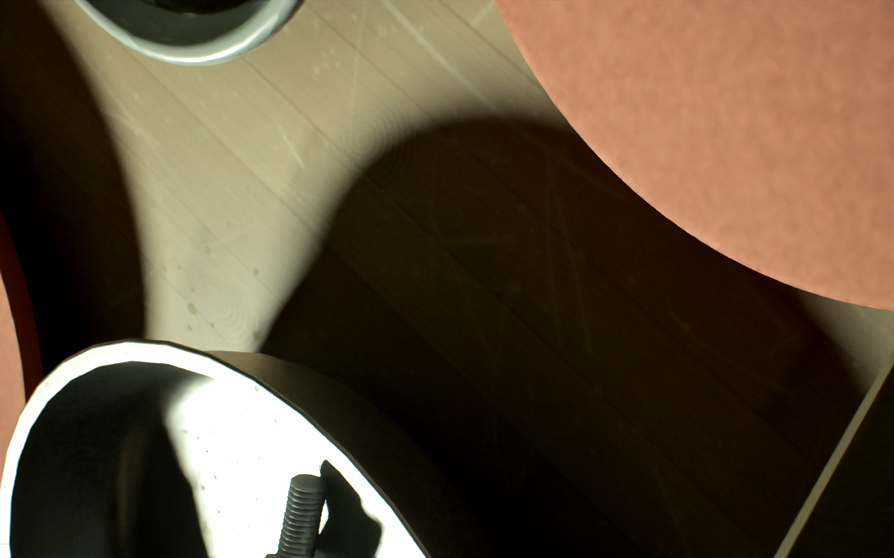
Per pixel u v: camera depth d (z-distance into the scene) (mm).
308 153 367
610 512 341
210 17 349
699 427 320
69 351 447
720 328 311
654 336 321
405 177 351
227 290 398
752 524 319
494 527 363
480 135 334
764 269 274
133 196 411
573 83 288
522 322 341
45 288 435
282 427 379
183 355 343
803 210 267
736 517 321
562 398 340
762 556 319
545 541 355
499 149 332
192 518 411
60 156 425
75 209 427
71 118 418
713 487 322
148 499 415
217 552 408
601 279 325
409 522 320
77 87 413
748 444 314
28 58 422
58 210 432
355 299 371
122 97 403
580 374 335
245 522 398
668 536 333
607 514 341
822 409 301
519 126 327
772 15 260
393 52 343
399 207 354
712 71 270
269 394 329
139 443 407
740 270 304
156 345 348
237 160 383
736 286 306
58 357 442
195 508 409
